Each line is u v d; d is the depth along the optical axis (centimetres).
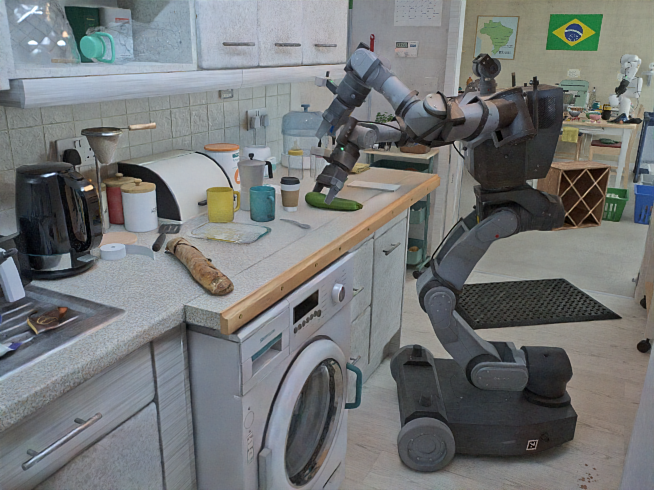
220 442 135.1
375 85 164.9
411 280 376.8
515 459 214.7
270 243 161.5
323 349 156.4
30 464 92.3
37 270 132.9
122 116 182.5
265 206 178.6
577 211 501.3
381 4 366.3
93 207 129.1
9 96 121.2
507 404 218.1
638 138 720.6
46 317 115.3
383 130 202.9
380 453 216.5
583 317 326.3
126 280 134.7
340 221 182.9
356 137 193.9
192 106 211.8
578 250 438.9
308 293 149.5
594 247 446.3
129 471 118.8
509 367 213.5
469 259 204.9
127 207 166.5
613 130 565.9
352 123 193.3
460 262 205.7
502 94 167.9
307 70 222.8
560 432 212.5
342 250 167.2
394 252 253.4
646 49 690.5
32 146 155.9
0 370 96.8
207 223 178.2
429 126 158.8
